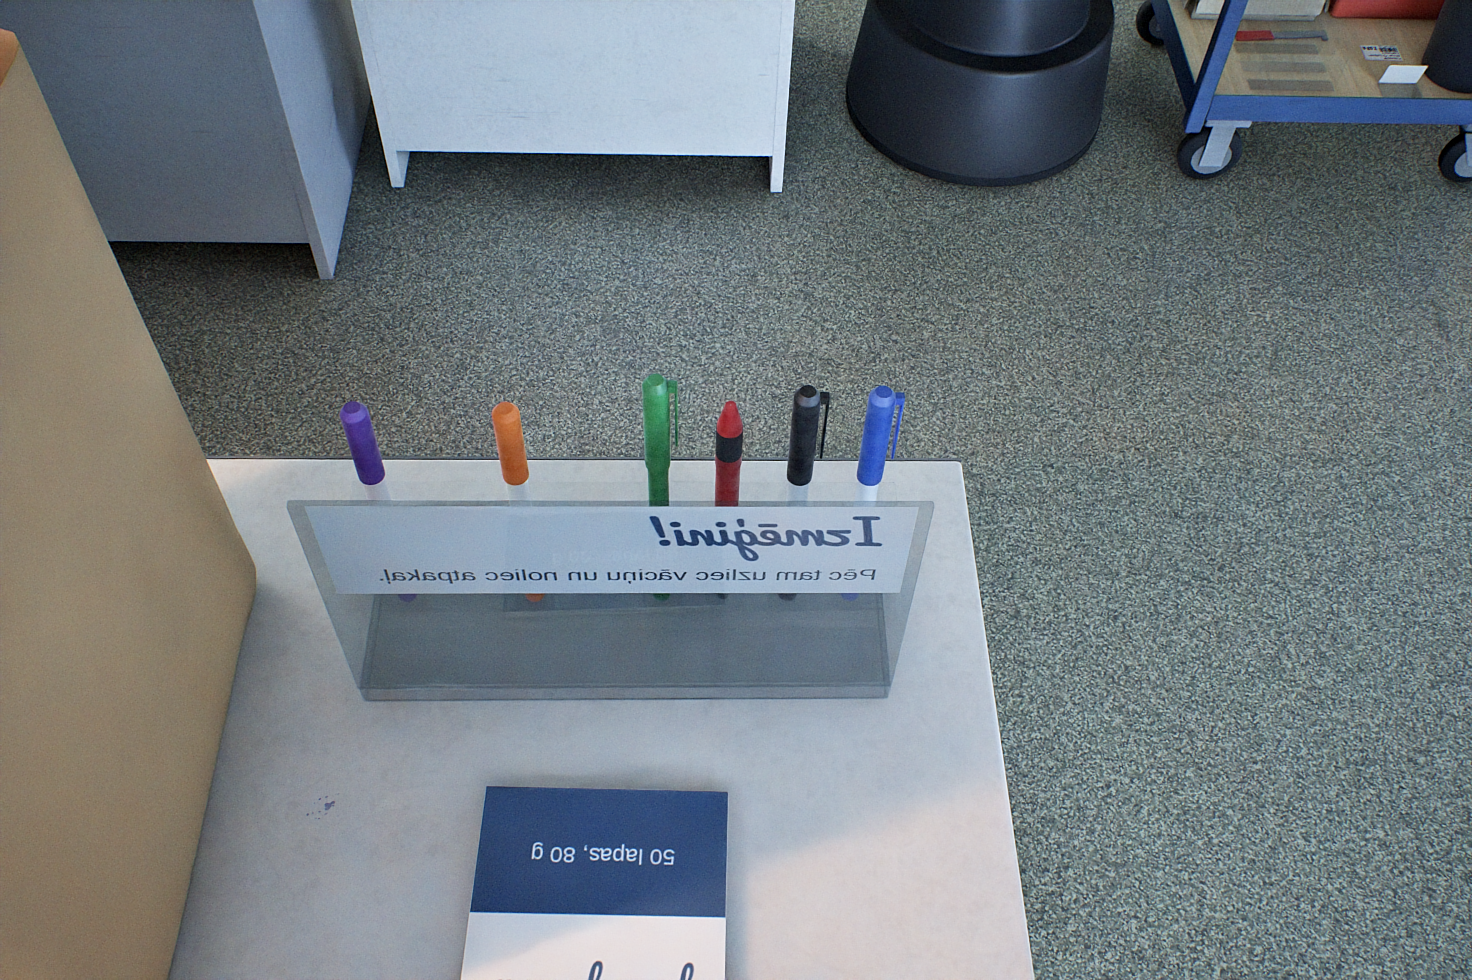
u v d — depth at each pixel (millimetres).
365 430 554
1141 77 2395
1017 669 1702
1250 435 1935
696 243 2112
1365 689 1705
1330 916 1535
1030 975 577
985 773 629
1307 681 1709
